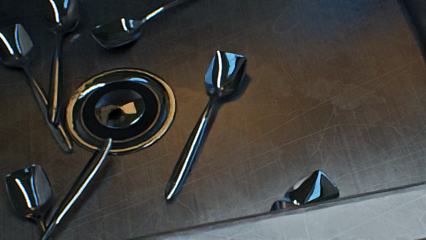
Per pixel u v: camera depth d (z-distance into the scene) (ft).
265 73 2.169
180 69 2.188
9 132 2.083
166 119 2.084
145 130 2.071
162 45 2.242
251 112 2.093
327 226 0.864
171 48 2.234
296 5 2.315
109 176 1.992
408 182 1.952
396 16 2.276
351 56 2.194
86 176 1.935
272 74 2.166
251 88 2.141
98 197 1.957
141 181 1.980
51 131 2.080
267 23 2.277
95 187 1.974
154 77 2.168
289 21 2.279
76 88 2.155
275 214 0.875
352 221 0.866
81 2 2.352
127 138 2.057
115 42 2.218
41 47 2.253
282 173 1.980
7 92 2.162
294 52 2.210
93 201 1.951
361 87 2.130
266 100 2.115
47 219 1.926
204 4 2.330
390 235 0.855
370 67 2.169
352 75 2.155
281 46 2.224
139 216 1.922
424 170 1.970
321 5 2.311
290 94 2.124
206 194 1.952
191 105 2.114
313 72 2.166
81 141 2.052
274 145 2.030
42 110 2.098
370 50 2.205
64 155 2.034
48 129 2.084
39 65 2.214
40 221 1.891
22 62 2.212
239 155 2.015
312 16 2.287
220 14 2.304
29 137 2.071
